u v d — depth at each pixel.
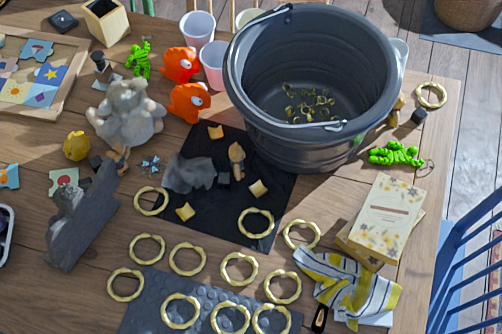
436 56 2.480
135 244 1.278
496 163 2.217
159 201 1.327
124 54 1.547
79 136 1.349
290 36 1.349
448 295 1.507
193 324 1.185
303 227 1.292
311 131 1.125
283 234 1.276
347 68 1.382
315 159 1.264
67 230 1.150
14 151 1.403
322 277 1.196
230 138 1.408
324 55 1.393
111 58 1.541
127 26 1.558
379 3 2.638
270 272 1.241
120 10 1.499
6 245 1.241
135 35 1.580
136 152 1.396
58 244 1.143
